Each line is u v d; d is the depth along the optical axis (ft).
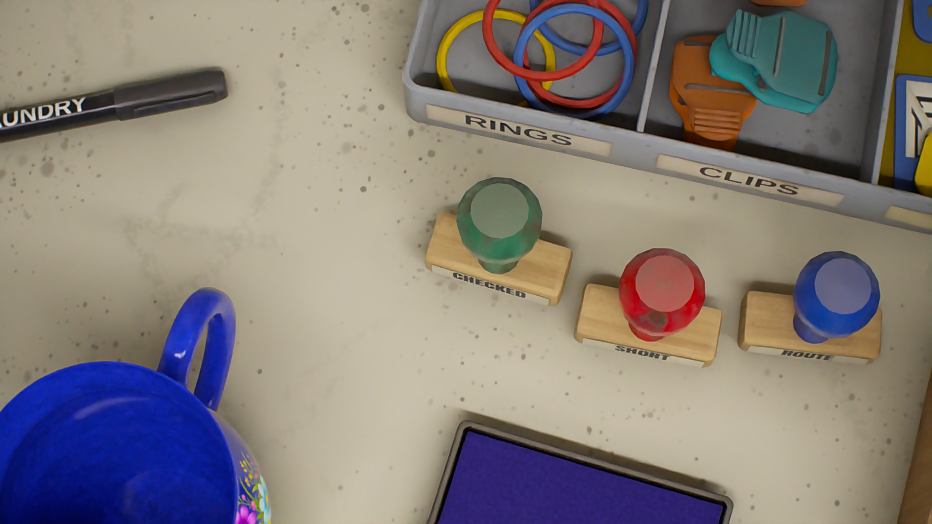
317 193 2.226
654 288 1.913
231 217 2.218
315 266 2.195
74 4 2.321
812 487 2.090
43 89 2.282
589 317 2.094
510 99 2.246
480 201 1.952
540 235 2.201
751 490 2.091
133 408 1.999
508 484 2.059
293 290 2.185
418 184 2.226
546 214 2.210
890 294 2.166
